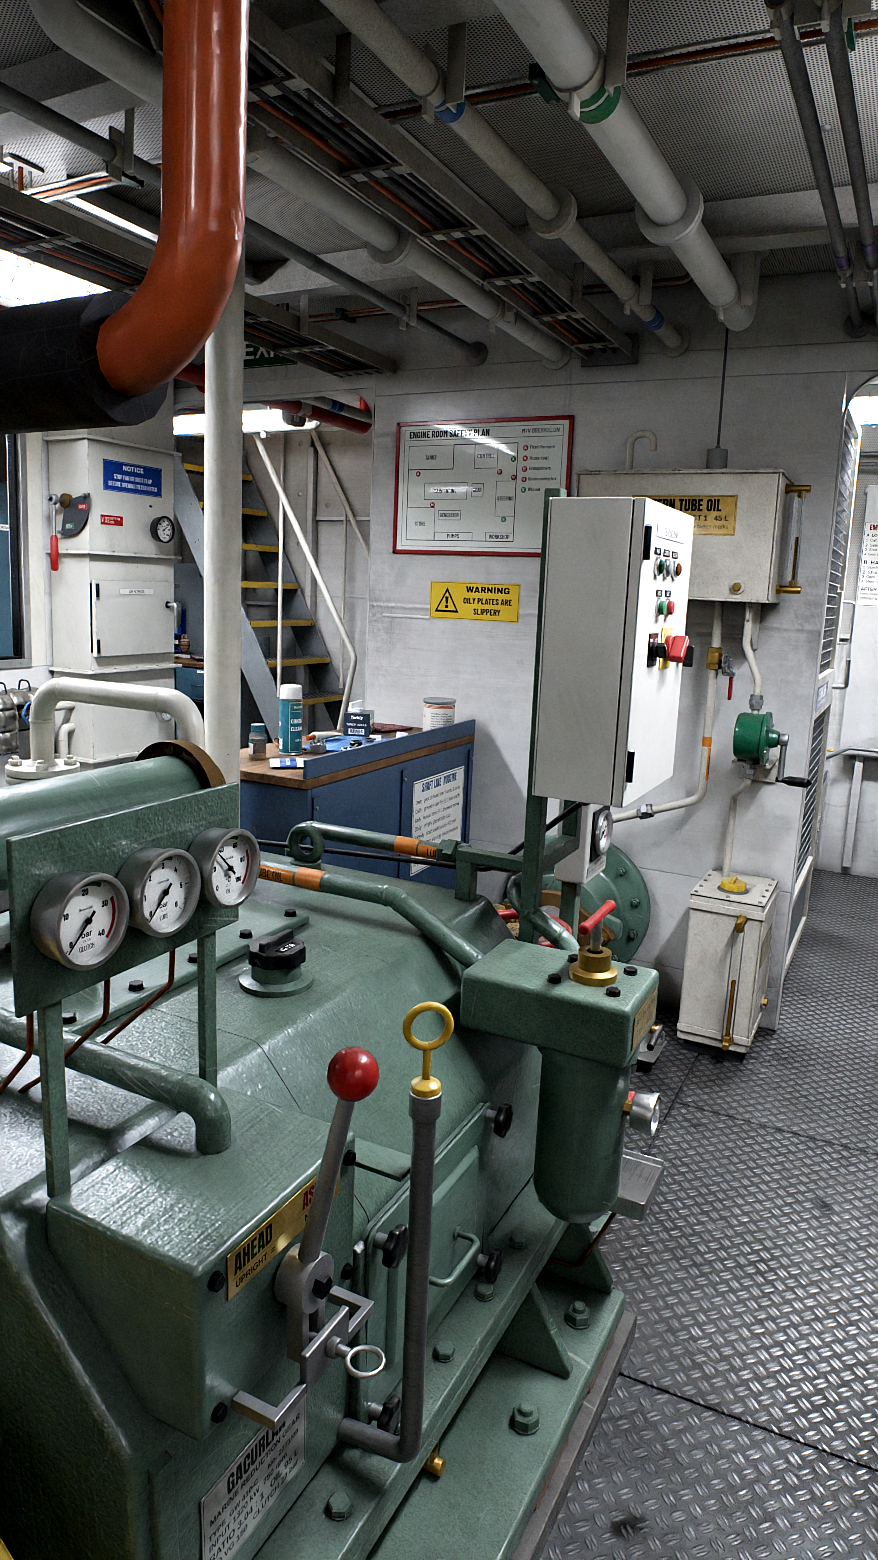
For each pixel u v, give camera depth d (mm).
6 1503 847
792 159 1951
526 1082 1530
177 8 164
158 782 1646
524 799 3280
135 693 1819
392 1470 1071
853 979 3437
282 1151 895
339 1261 934
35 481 3361
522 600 3178
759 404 2752
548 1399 1427
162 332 178
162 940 890
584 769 1461
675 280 2518
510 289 2383
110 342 182
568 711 1460
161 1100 901
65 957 739
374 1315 1096
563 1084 1355
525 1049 1511
